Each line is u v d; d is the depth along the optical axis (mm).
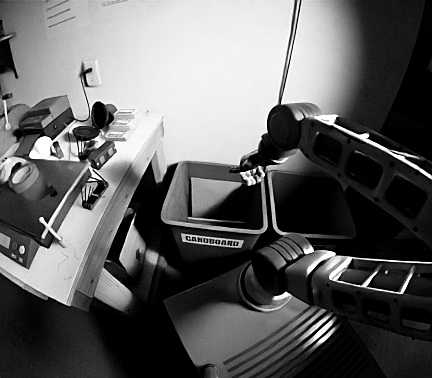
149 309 855
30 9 376
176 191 922
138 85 736
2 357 484
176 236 827
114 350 828
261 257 443
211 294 598
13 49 498
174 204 903
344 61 575
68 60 620
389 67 532
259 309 540
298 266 368
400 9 336
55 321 849
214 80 712
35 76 647
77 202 470
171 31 571
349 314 246
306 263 363
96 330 889
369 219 1617
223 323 533
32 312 830
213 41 598
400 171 152
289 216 1212
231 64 659
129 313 620
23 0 323
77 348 773
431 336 106
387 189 174
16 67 580
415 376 551
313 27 509
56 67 634
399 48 457
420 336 122
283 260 419
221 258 963
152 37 587
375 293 198
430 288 138
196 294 594
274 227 748
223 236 785
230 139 911
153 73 697
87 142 613
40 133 608
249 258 1341
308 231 1237
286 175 984
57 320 858
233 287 618
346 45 526
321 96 702
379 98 643
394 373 642
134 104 803
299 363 435
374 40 475
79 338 823
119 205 552
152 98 781
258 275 482
